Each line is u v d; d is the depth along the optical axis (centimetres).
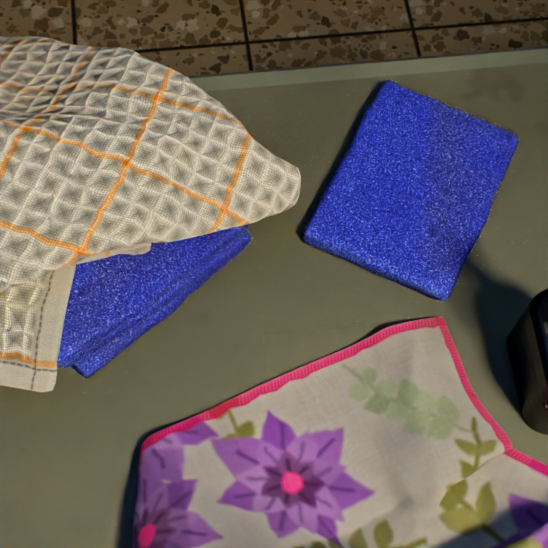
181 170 40.0
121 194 38.6
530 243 46.0
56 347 38.5
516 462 41.2
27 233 37.4
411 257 44.3
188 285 41.9
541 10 149.7
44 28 144.3
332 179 46.2
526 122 49.0
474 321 44.1
